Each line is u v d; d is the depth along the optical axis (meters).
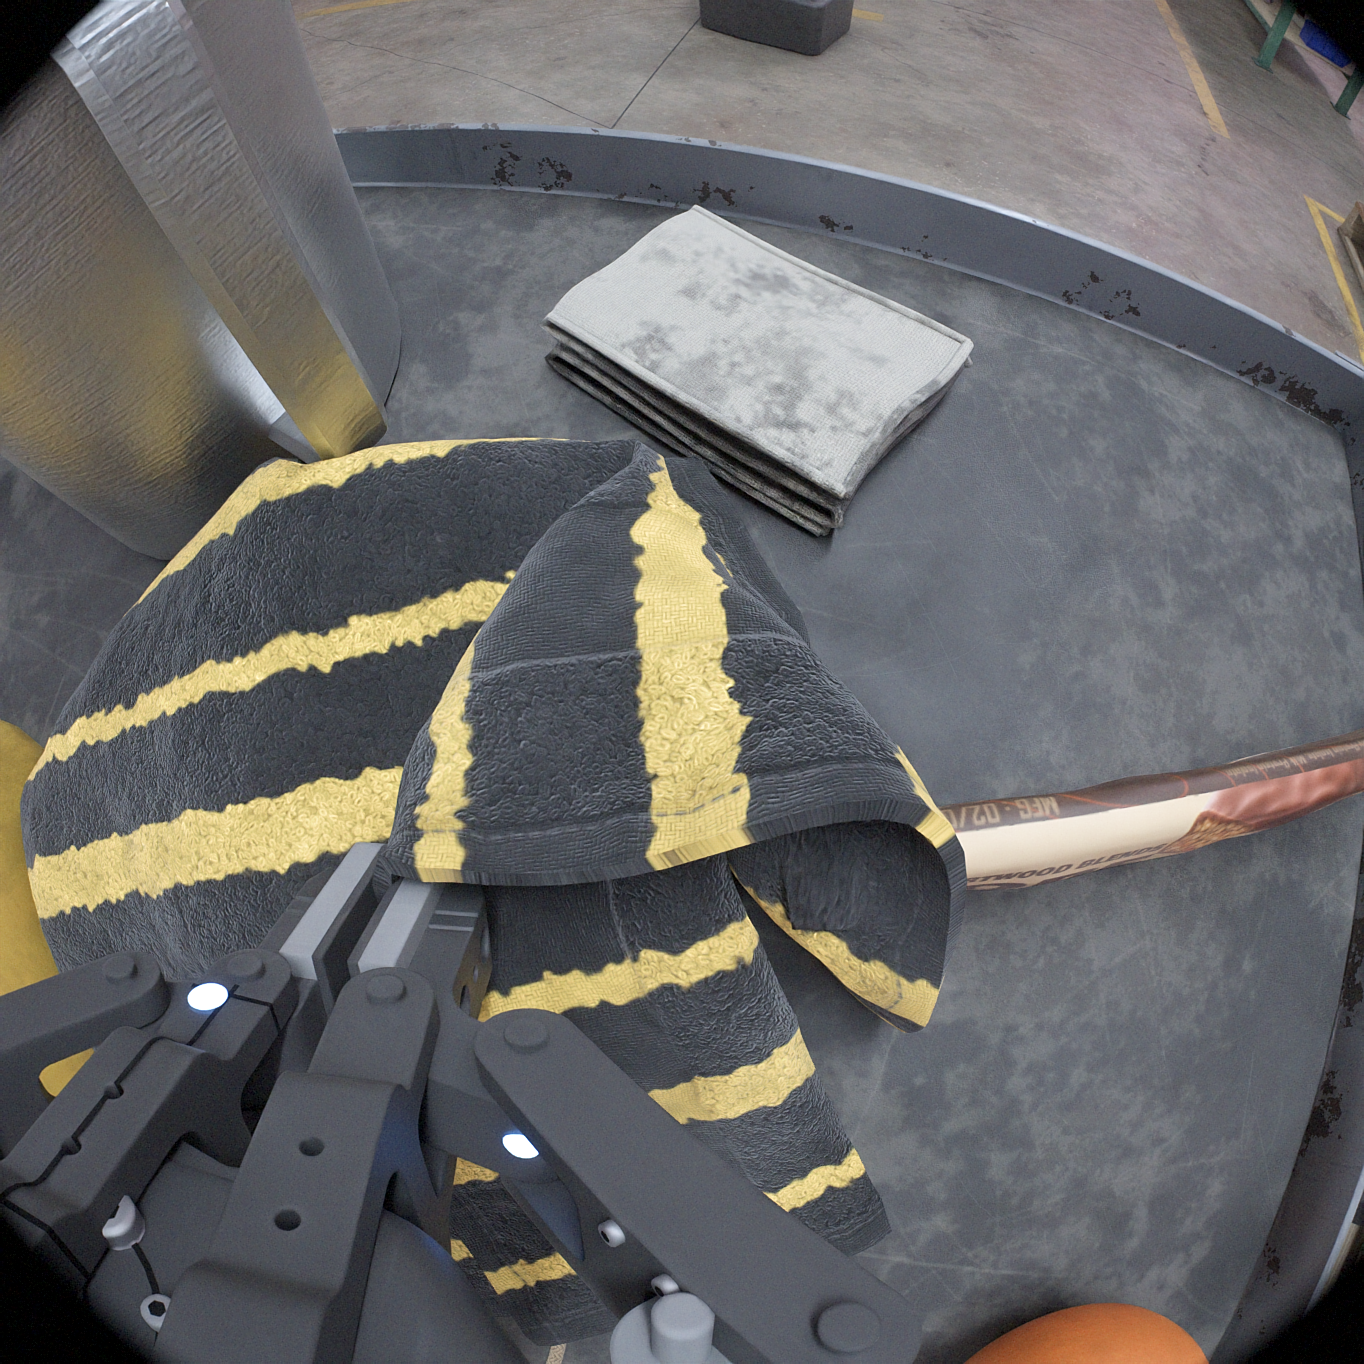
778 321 0.202
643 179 0.242
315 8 1.948
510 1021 0.079
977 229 0.220
